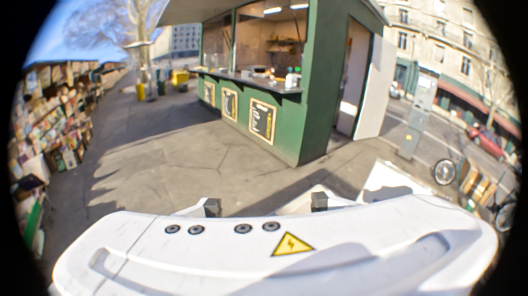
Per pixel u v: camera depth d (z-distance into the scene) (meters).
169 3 1.379
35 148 0.953
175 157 2.256
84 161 1.886
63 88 2.684
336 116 3.331
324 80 1.837
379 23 2.127
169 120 3.384
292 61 4.424
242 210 1.609
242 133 3.006
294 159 2.183
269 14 3.536
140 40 6.893
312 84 1.741
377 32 2.194
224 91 3.104
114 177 1.736
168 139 2.677
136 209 1.415
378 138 3.356
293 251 0.055
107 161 1.989
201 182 1.889
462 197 1.650
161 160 2.166
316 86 1.796
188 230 0.069
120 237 0.056
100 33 4.835
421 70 2.012
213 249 0.058
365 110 2.816
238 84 2.530
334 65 1.832
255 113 2.534
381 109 3.021
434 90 1.830
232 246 0.060
